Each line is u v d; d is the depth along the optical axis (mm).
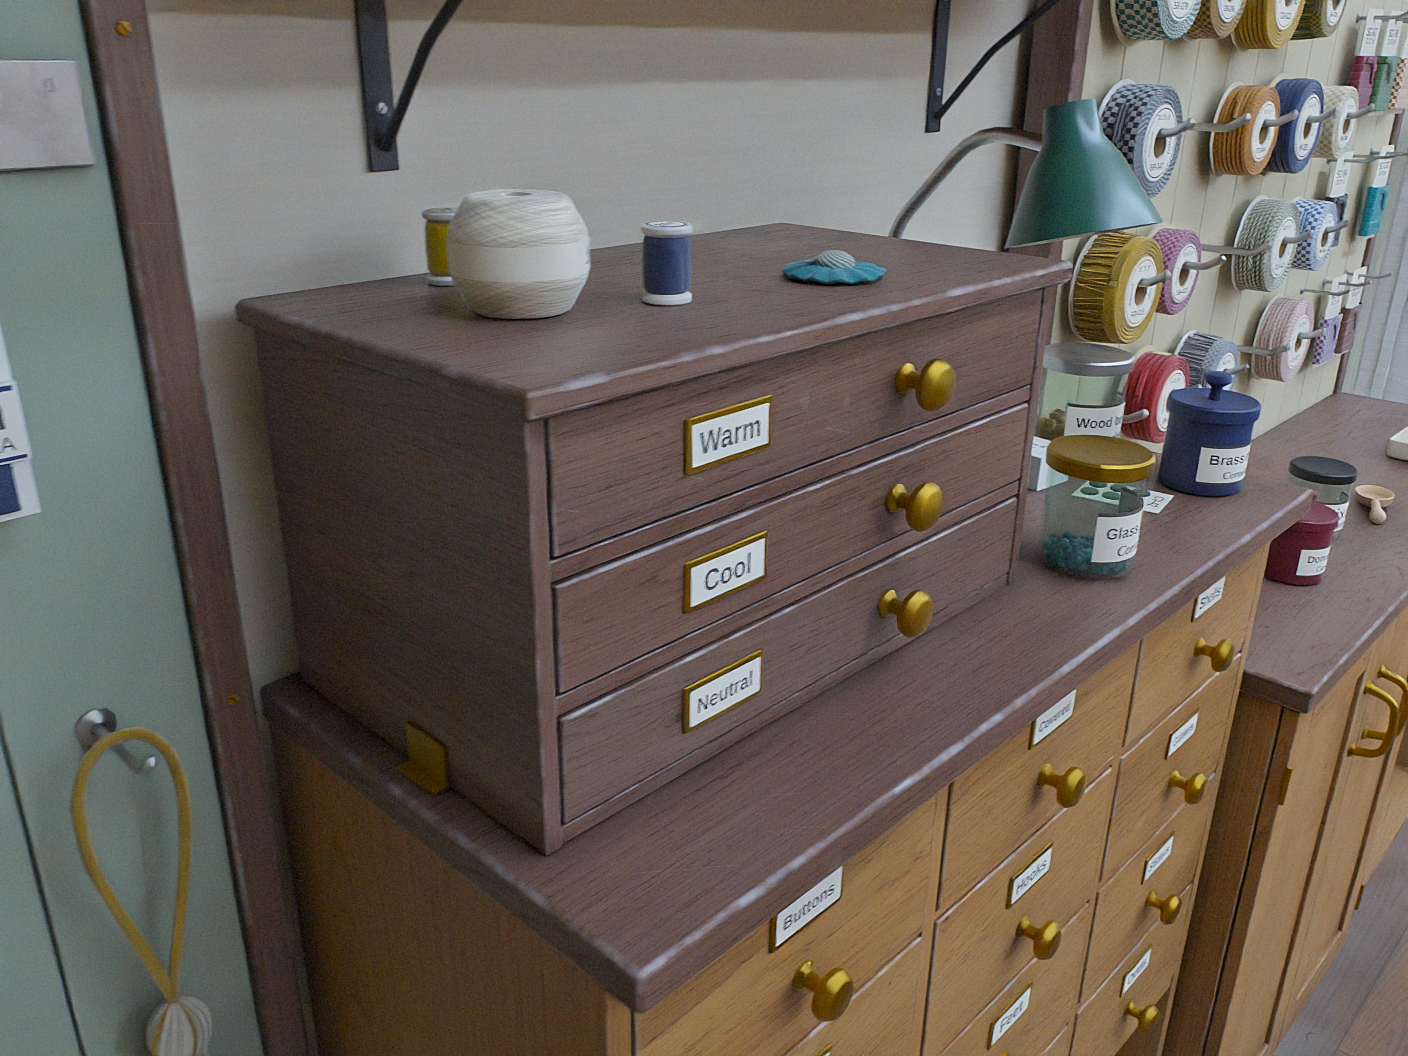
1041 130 1302
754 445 660
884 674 821
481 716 639
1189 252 1501
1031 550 1029
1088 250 1371
